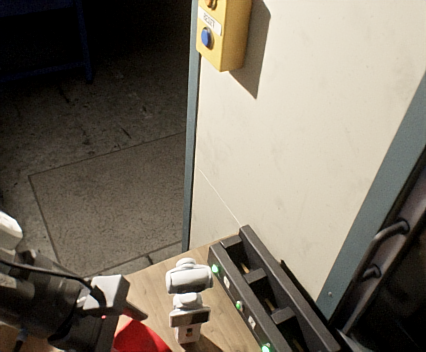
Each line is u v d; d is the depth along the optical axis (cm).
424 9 42.7
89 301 50.0
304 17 58.2
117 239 199.4
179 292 60.7
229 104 84.1
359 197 59.1
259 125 76.6
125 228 204.2
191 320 65.8
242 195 90.8
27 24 301.0
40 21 305.3
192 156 107.9
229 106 84.3
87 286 47.8
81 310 52.0
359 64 52.2
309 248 74.0
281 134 71.3
